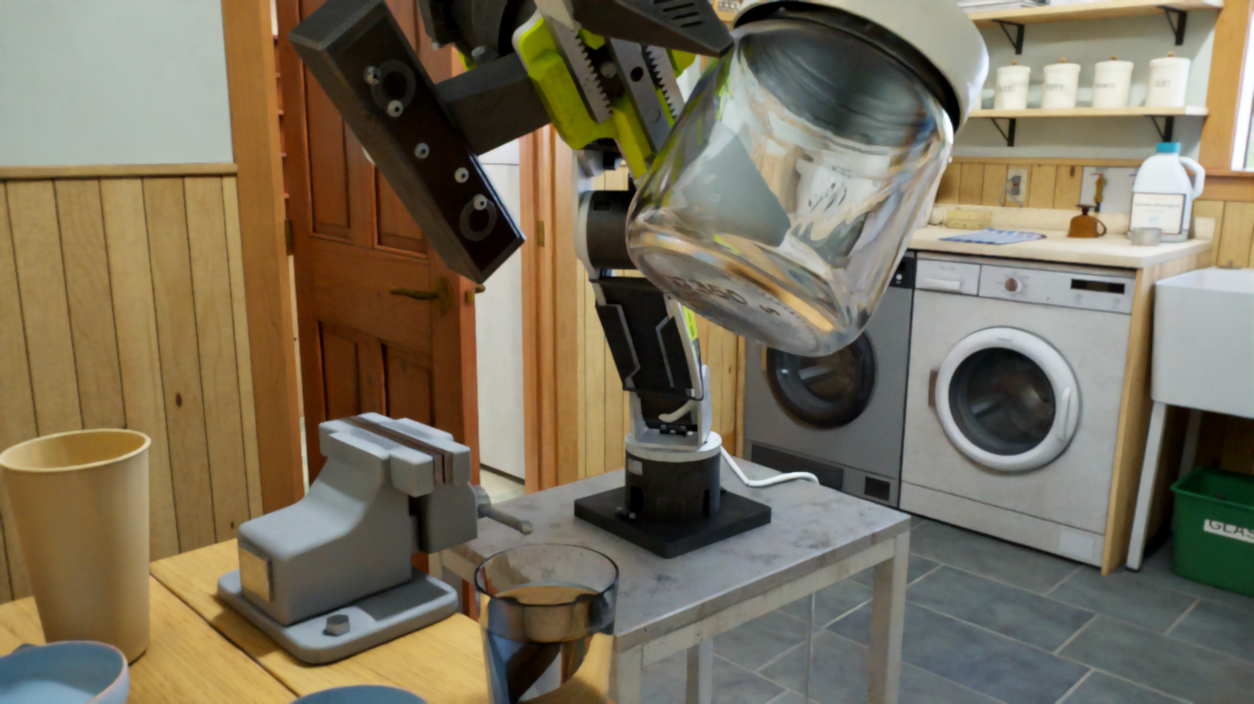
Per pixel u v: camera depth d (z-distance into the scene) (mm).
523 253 3131
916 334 3252
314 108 2250
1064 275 2879
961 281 3108
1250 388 2635
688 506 932
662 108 382
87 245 2128
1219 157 3099
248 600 746
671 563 877
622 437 3427
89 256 2134
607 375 3322
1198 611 2700
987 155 3642
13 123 2005
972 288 3086
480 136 390
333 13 345
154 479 2309
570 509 1005
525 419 3255
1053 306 2920
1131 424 2845
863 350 3358
